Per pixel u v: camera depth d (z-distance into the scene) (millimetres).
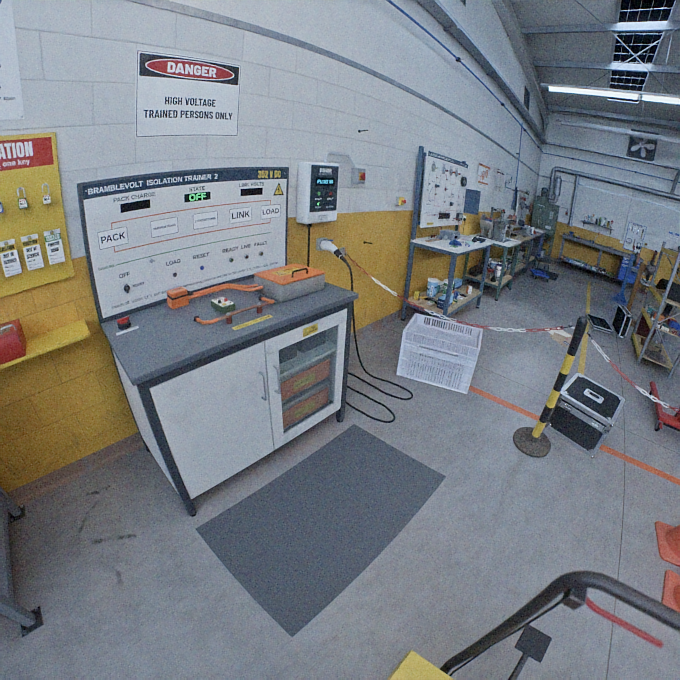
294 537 1356
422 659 586
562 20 3226
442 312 3323
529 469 1739
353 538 1371
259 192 1729
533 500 1522
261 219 1813
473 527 1407
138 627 836
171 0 959
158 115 1206
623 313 3794
